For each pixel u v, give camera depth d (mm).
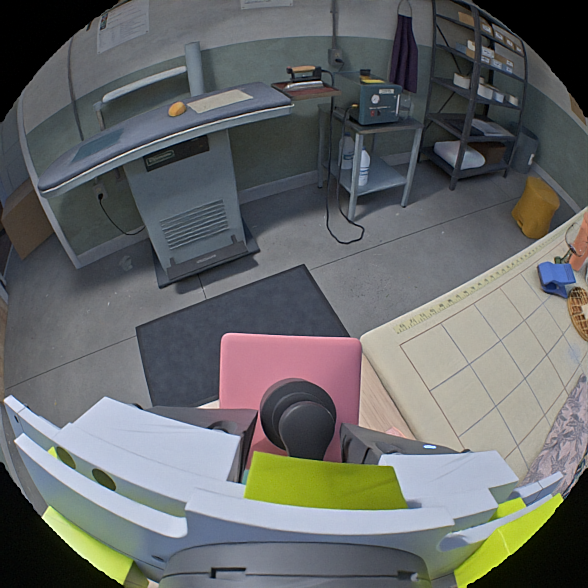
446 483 65
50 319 1653
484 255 1892
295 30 1361
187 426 79
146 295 1753
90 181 1540
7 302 1731
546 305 601
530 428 435
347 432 127
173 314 1669
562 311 587
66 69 874
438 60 1786
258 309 1673
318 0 1200
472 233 2017
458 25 1465
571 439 369
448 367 533
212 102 1271
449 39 1609
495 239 1988
